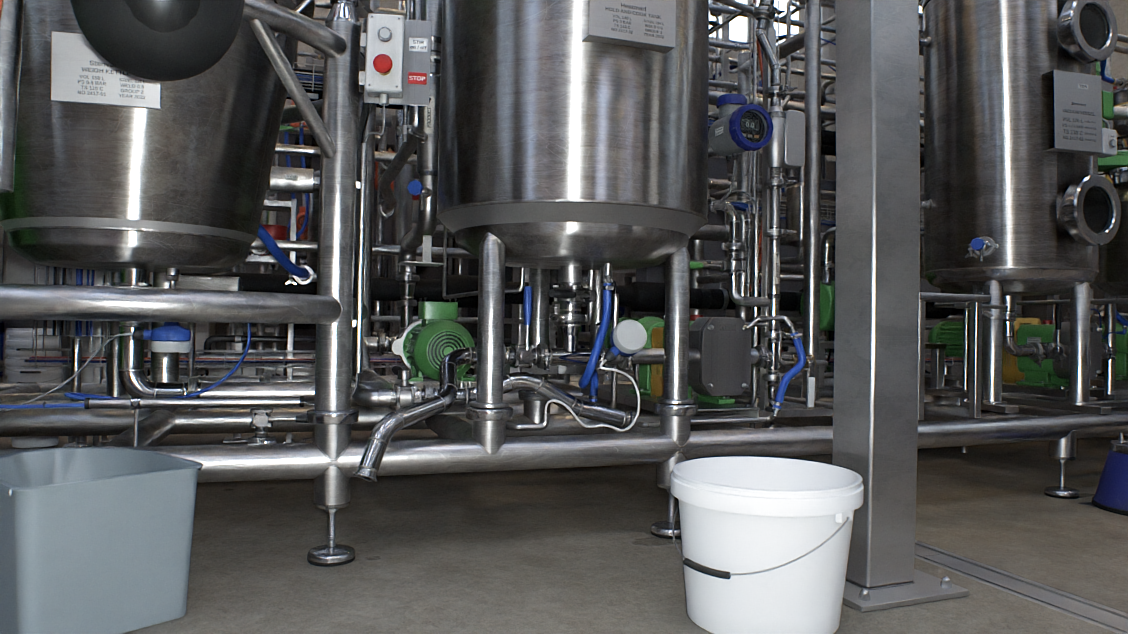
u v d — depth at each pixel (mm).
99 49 1130
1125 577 1584
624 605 1433
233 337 3217
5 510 1133
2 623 1162
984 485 2555
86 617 1180
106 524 1194
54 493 1129
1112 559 1713
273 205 3211
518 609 1403
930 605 1436
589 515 2110
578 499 2301
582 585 1540
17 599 1116
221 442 3183
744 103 2172
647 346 2471
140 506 1236
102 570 1194
